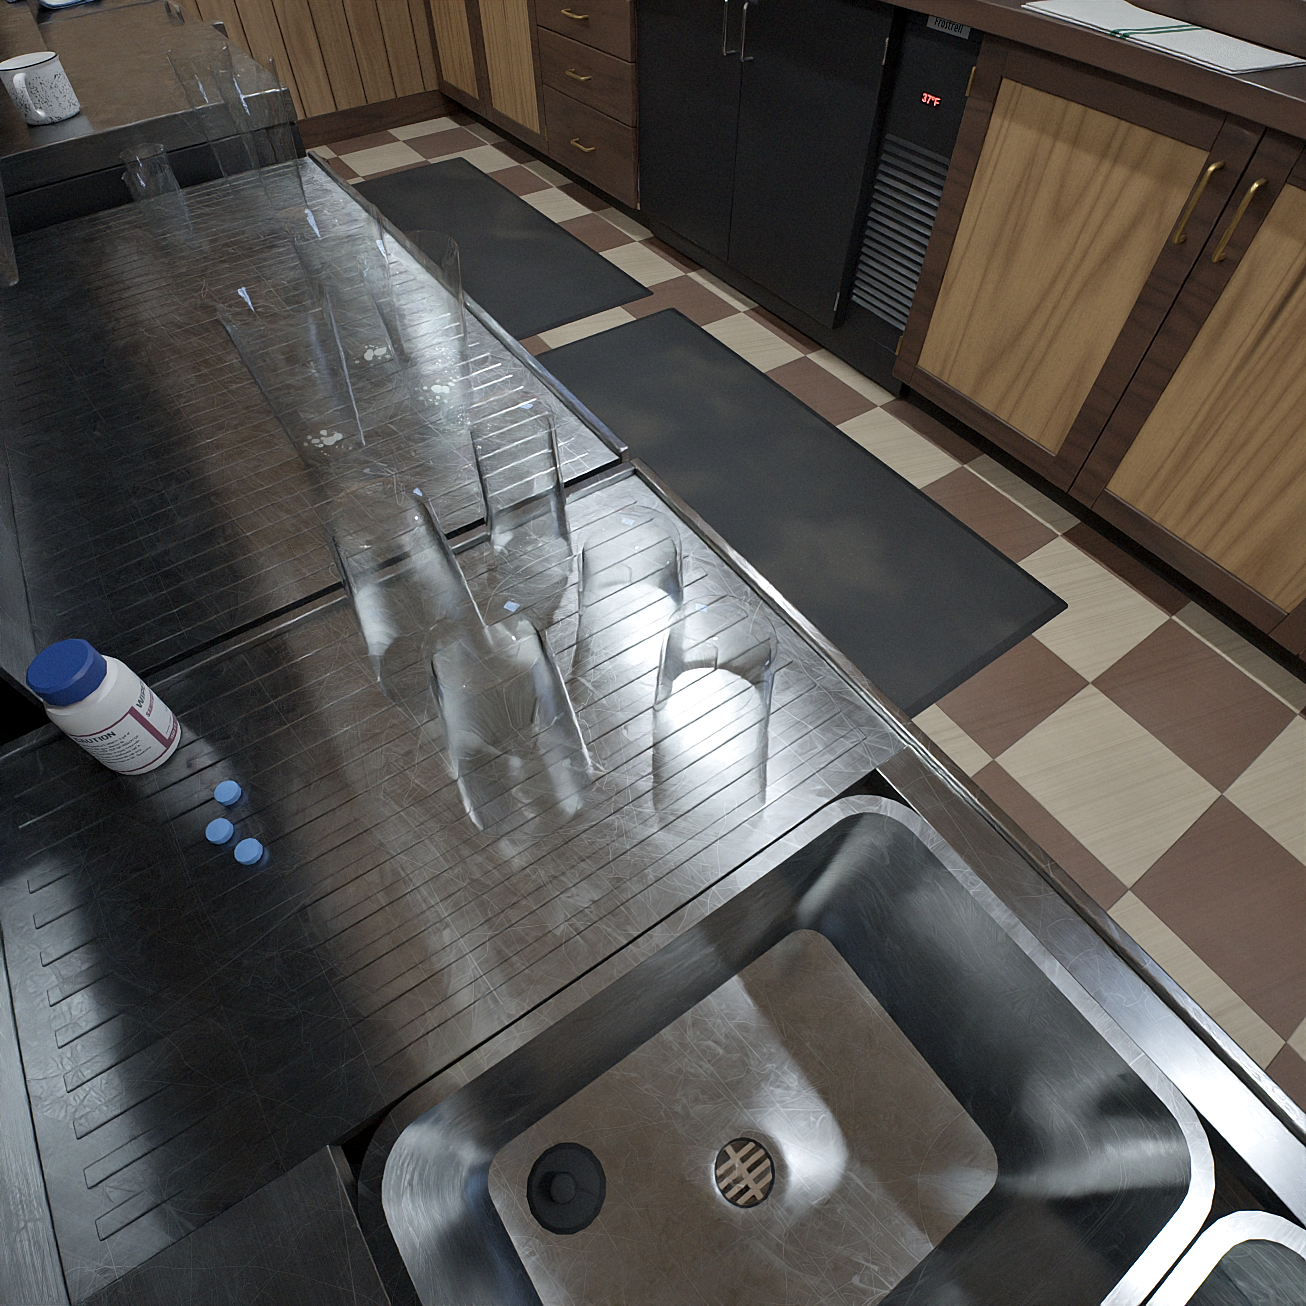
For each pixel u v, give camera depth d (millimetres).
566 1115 570
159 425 710
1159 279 1244
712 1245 523
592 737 499
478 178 2923
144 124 1010
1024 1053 464
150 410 728
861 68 1548
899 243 1743
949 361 1715
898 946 552
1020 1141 523
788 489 1771
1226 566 1383
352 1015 392
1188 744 1355
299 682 525
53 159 975
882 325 1908
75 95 1032
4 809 463
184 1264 323
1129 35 1089
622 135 2333
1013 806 1281
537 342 2175
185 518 628
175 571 592
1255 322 1156
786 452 1855
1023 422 1624
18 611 547
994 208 1444
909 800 471
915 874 480
